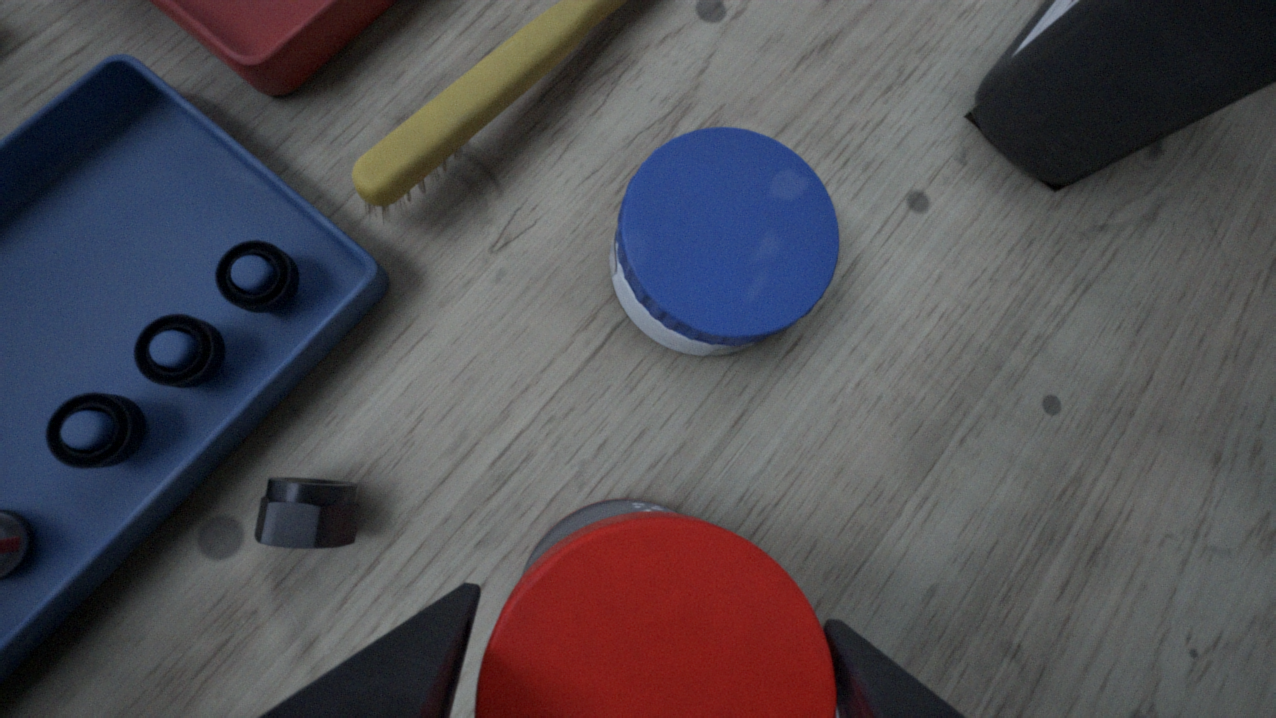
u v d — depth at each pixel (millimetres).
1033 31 250
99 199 221
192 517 211
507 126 247
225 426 196
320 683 107
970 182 269
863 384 248
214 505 212
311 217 222
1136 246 275
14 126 224
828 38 273
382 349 227
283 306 223
